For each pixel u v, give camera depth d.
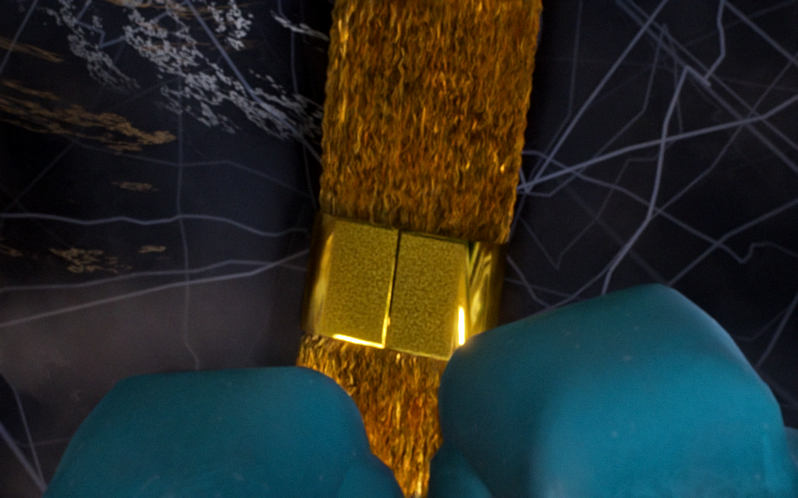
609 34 0.183
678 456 0.095
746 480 0.096
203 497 0.096
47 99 0.204
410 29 0.186
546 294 0.188
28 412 0.208
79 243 0.204
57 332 0.206
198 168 0.199
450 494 0.101
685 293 0.183
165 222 0.201
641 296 0.103
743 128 0.180
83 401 0.206
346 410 0.104
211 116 0.198
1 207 0.207
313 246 0.190
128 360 0.204
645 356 0.097
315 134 0.194
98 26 0.201
